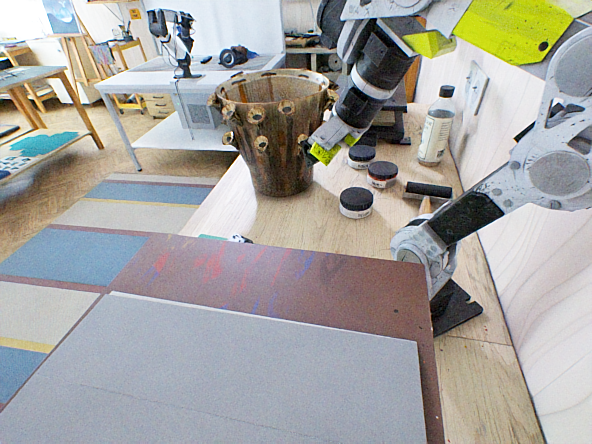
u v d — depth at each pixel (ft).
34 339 4.769
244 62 8.029
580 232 1.104
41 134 9.619
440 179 2.568
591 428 0.963
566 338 1.117
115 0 10.424
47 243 6.528
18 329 4.924
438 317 1.547
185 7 8.395
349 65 9.884
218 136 8.563
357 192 2.257
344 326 0.794
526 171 0.815
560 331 1.153
